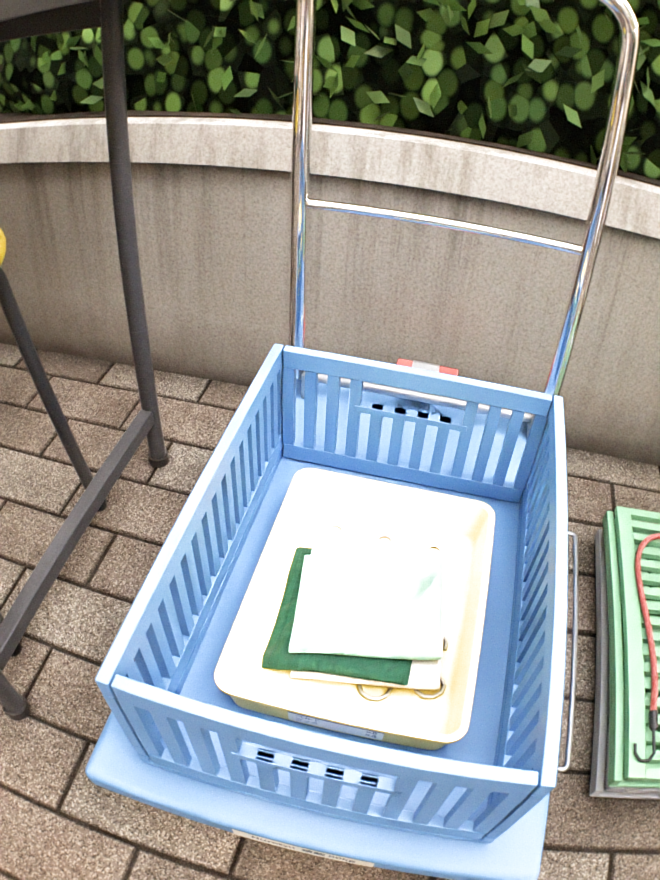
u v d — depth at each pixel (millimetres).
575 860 545
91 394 1106
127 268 761
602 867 535
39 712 658
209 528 547
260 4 750
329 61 808
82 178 941
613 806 592
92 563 833
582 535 907
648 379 929
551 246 670
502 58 745
